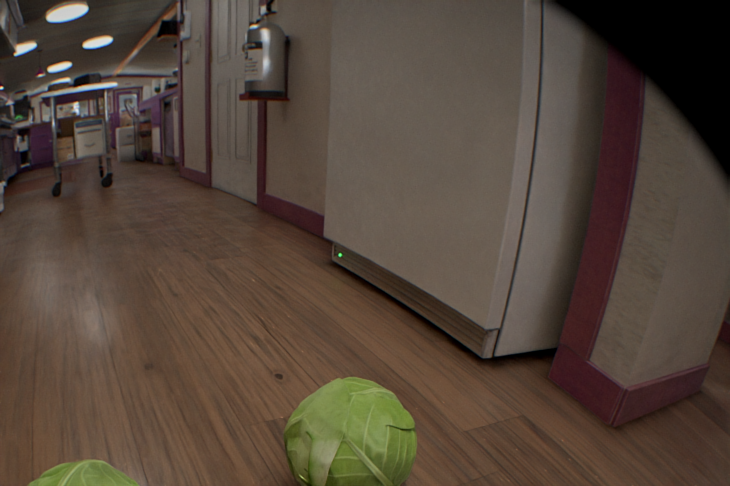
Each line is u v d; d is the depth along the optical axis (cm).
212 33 222.7
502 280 87.7
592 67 57.5
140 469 74.3
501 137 70.1
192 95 290.6
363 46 92.6
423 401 90.1
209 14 213.6
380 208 115.4
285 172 198.9
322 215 178.9
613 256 72.1
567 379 94.9
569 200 79.6
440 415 86.6
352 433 56.6
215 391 91.4
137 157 557.8
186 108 312.0
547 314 99.2
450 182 88.5
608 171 64.4
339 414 57.5
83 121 298.1
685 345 84.6
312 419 59.4
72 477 46.4
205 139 284.3
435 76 77.2
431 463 76.1
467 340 105.3
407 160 98.4
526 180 73.4
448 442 80.4
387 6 76.9
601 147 63.1
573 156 72.2
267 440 80.1
